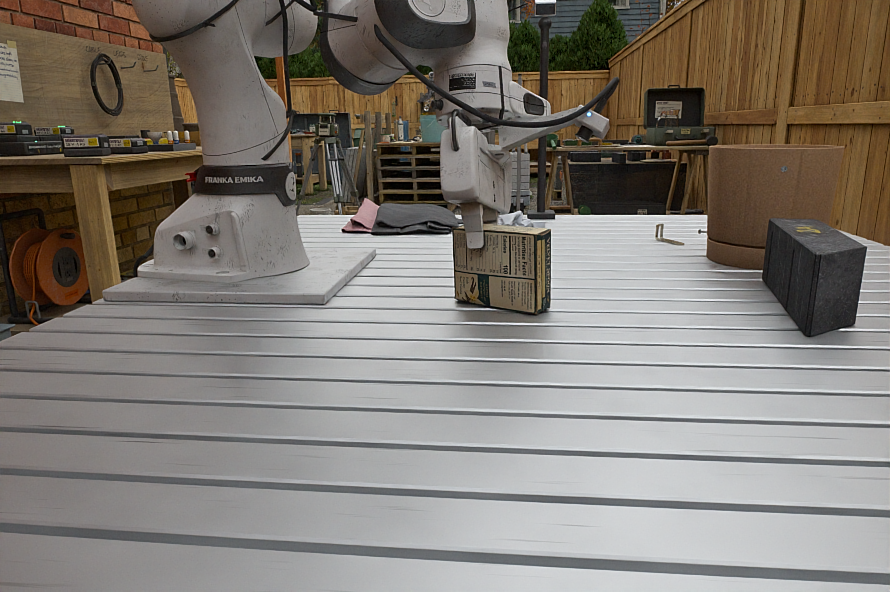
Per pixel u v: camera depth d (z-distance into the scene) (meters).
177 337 0.608
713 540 0.300
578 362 0.533
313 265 0.855
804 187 0.802
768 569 0.283
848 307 0.599
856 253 0.585
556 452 0.390
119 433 0.421
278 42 0.797
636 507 0.327
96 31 2.716
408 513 0.325
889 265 0.862
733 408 0.438
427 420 0.428
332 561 0.290
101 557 0.294
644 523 0.314
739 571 0.285
